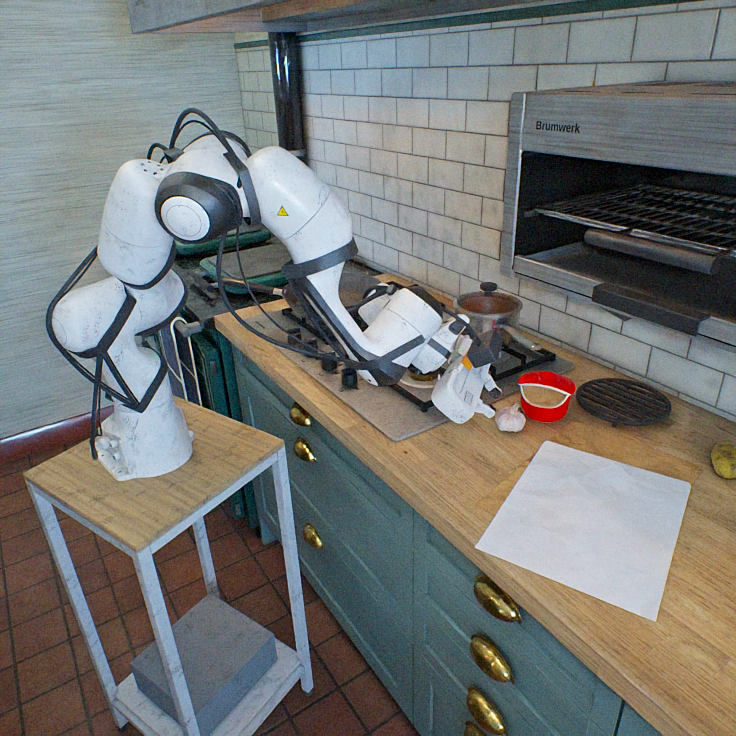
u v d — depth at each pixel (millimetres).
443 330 1082
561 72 1252
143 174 864
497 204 1513
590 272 1000
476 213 1586
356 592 1498
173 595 1962
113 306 1008
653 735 732
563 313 1428
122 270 948
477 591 946
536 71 1304
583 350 1407
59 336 980
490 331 1078
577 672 837
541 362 1356
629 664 700
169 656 1126
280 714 1589
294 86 2138
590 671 812
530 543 877
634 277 970
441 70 1550
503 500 965
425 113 1649
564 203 1004
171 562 2094
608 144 813
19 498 2443
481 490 991
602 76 1177
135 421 1123
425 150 1692
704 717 641
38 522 2307
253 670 1487
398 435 1131
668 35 1050
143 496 1112
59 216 2445
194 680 1416
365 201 2030
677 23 1032
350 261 2193
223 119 2661
